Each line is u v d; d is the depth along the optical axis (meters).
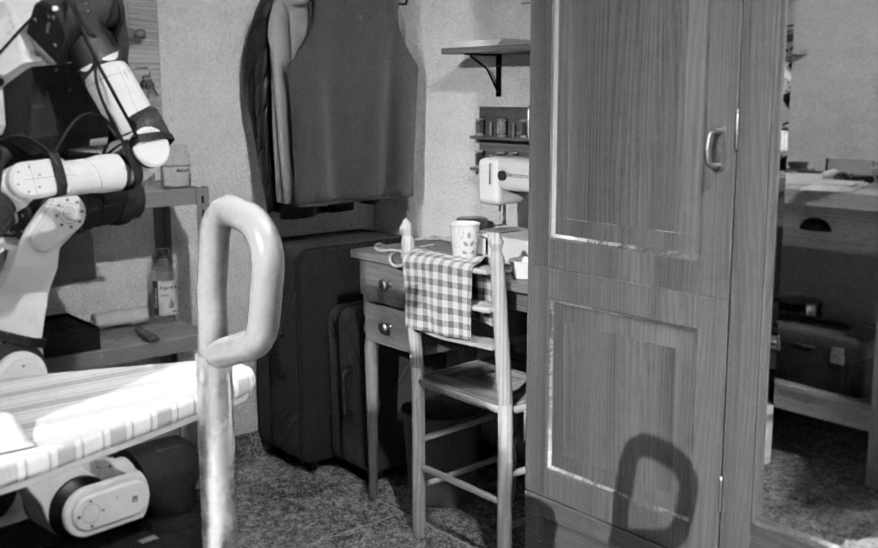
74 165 1.867
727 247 1.782
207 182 3.152
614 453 2.040
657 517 1.971
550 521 2.214
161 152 1.962
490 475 3.178
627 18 1.896
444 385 2.593
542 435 2.192
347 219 3.505
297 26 2.975
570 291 2.083
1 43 1.954
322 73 2.964
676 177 1.850
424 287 2.482
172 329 2.931
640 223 1.925
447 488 2.916
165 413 1.075
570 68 2.017
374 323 2.855
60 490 2.203
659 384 1.933
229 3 3.123
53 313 2.899
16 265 2.055
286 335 3.149
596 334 2.042
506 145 3.015
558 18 2.036
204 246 0.927
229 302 3.254
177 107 3.058
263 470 3.229
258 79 3.028
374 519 2.858
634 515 2.016
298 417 3.150
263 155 3.067
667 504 1.957
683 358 1.887
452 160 3.230
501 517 2.454
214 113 3.138
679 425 1.911
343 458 3.175
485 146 3.086
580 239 2.052
